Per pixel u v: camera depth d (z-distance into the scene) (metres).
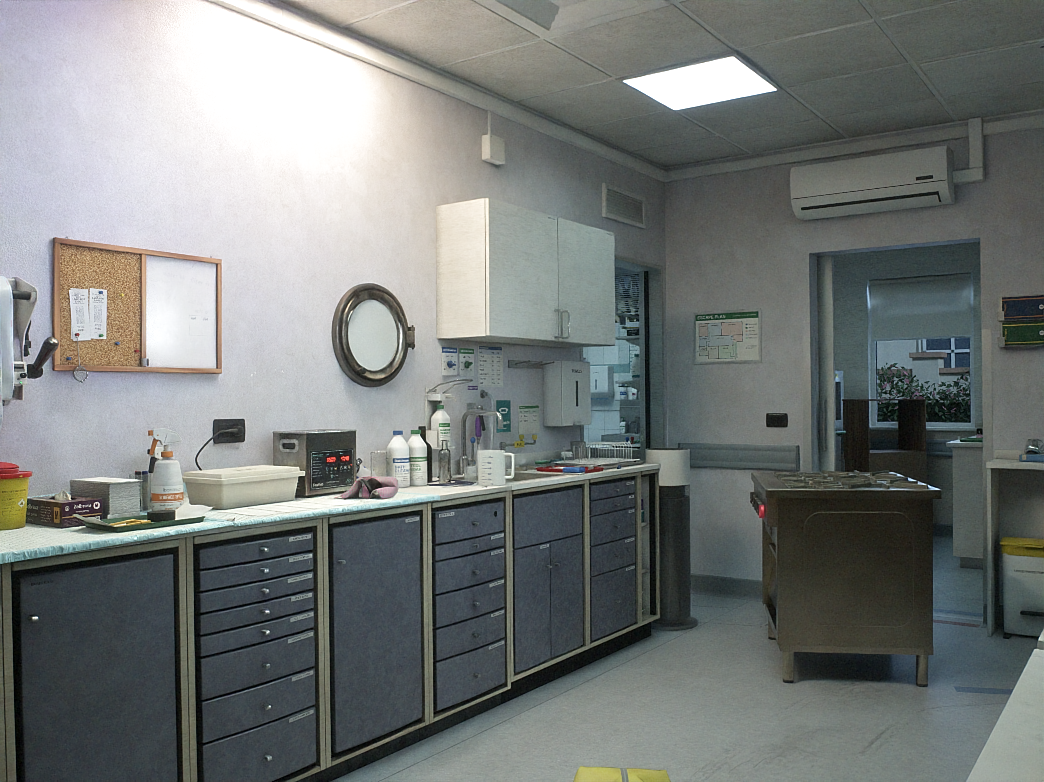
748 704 3.718
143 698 2.387
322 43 3.617
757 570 5.689
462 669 3.461
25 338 2.633
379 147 3.893
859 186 5.138
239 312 3.300
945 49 3.949
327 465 3.345
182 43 3.111
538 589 3.895
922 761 3.090
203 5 3.180
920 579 3.860
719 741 3.320
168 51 3.067
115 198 2.909
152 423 3.011
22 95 2.664
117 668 2.327
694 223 5.940
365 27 3.703
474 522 3.515
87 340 2.818
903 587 3.872
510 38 3.839
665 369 6.036
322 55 3.633
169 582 2.464
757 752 3.208
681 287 5.993
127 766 2.342
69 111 2.783
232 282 3.277
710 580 5.867
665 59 4.091
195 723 2.525
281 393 3.453
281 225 3.460
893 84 4.413
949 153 4.943
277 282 3.443
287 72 3.488
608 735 3.397
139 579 2.386
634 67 4.191
